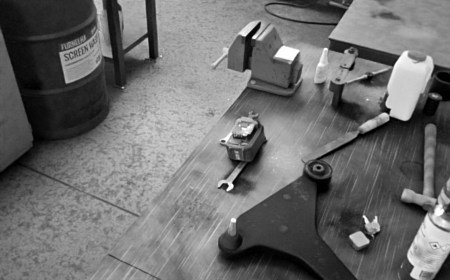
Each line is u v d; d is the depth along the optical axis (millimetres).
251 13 3903
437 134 1339
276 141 1286
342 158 1243
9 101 2179
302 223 1021
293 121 1359
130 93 2945
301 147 1271
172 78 3096
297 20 3799
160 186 2336
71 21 2228
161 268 961
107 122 2712
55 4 2126
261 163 1216
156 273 951
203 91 2994
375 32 1785
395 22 1859
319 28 3741
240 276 953
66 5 2166
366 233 1041
